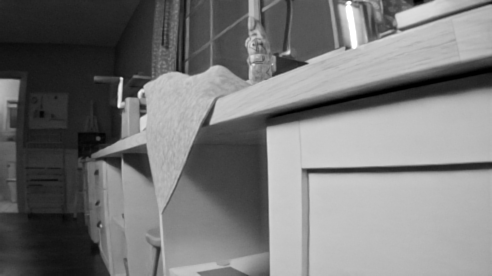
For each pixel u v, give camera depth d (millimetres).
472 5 244
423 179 207
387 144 228
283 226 335
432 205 199
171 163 547
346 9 436
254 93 347
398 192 226
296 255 315
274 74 746
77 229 3170
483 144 160
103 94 4778
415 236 210
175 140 531
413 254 209
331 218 287
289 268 324
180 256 776
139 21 3417
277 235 344
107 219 1587
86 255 2207
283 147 338
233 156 873
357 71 227
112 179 1601
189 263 787
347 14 435
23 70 4108
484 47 139
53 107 4335
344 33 447
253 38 390
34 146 4170
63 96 4423
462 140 174
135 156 1225
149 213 1235
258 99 340
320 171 302
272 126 355
